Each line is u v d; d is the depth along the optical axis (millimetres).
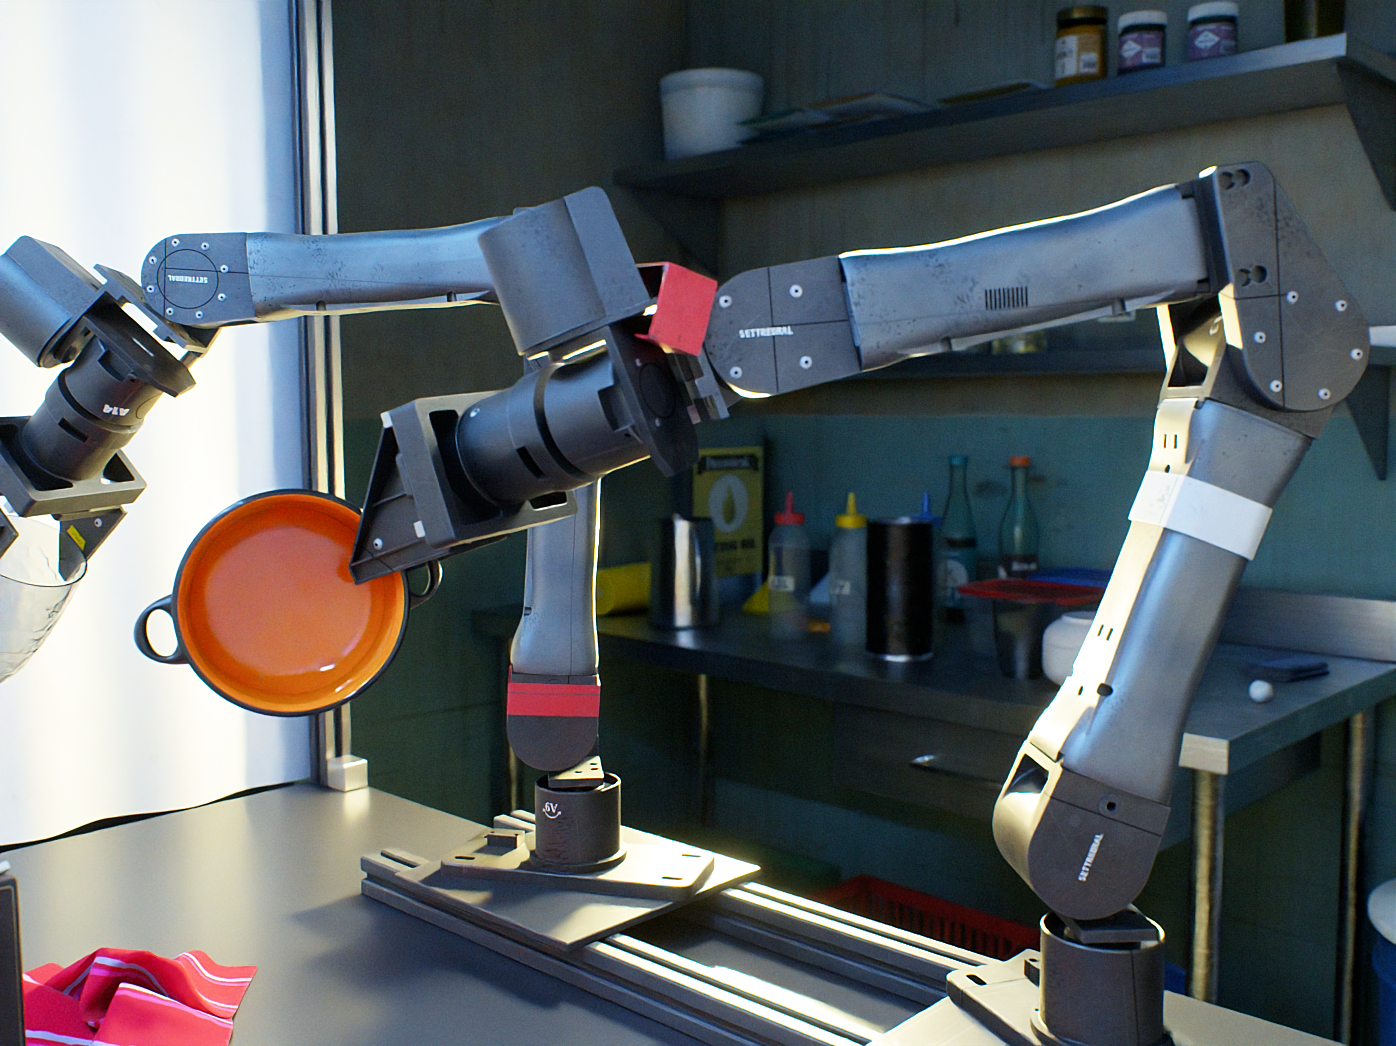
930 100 2412
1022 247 625
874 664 1911
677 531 2206
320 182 1273
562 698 920
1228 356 635
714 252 2783
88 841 1143
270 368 1287
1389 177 1853
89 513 937
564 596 917
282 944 921
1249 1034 707
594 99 2664
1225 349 635
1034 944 2108
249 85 1257
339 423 1294
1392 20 1872
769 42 2668
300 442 1316
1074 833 649
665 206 2675
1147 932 655
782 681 1922
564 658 916
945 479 2441
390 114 2334
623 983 827
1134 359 1918
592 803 929
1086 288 629
